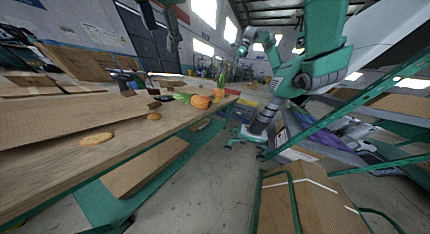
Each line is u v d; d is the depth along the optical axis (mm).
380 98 409
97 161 208
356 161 571
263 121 777
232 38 11997
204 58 9529
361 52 311
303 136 606
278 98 620
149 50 5751
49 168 183
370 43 297
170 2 120
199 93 884
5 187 151
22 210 146
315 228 302
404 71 300
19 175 167
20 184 157
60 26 3188
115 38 4265
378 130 872
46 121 288
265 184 723
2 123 258
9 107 312
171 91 772
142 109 444
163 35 5959
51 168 184
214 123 1359
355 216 384
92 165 199
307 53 269
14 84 1124
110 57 2751
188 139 985
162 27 5717
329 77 285
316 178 437
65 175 177
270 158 924
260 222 545
